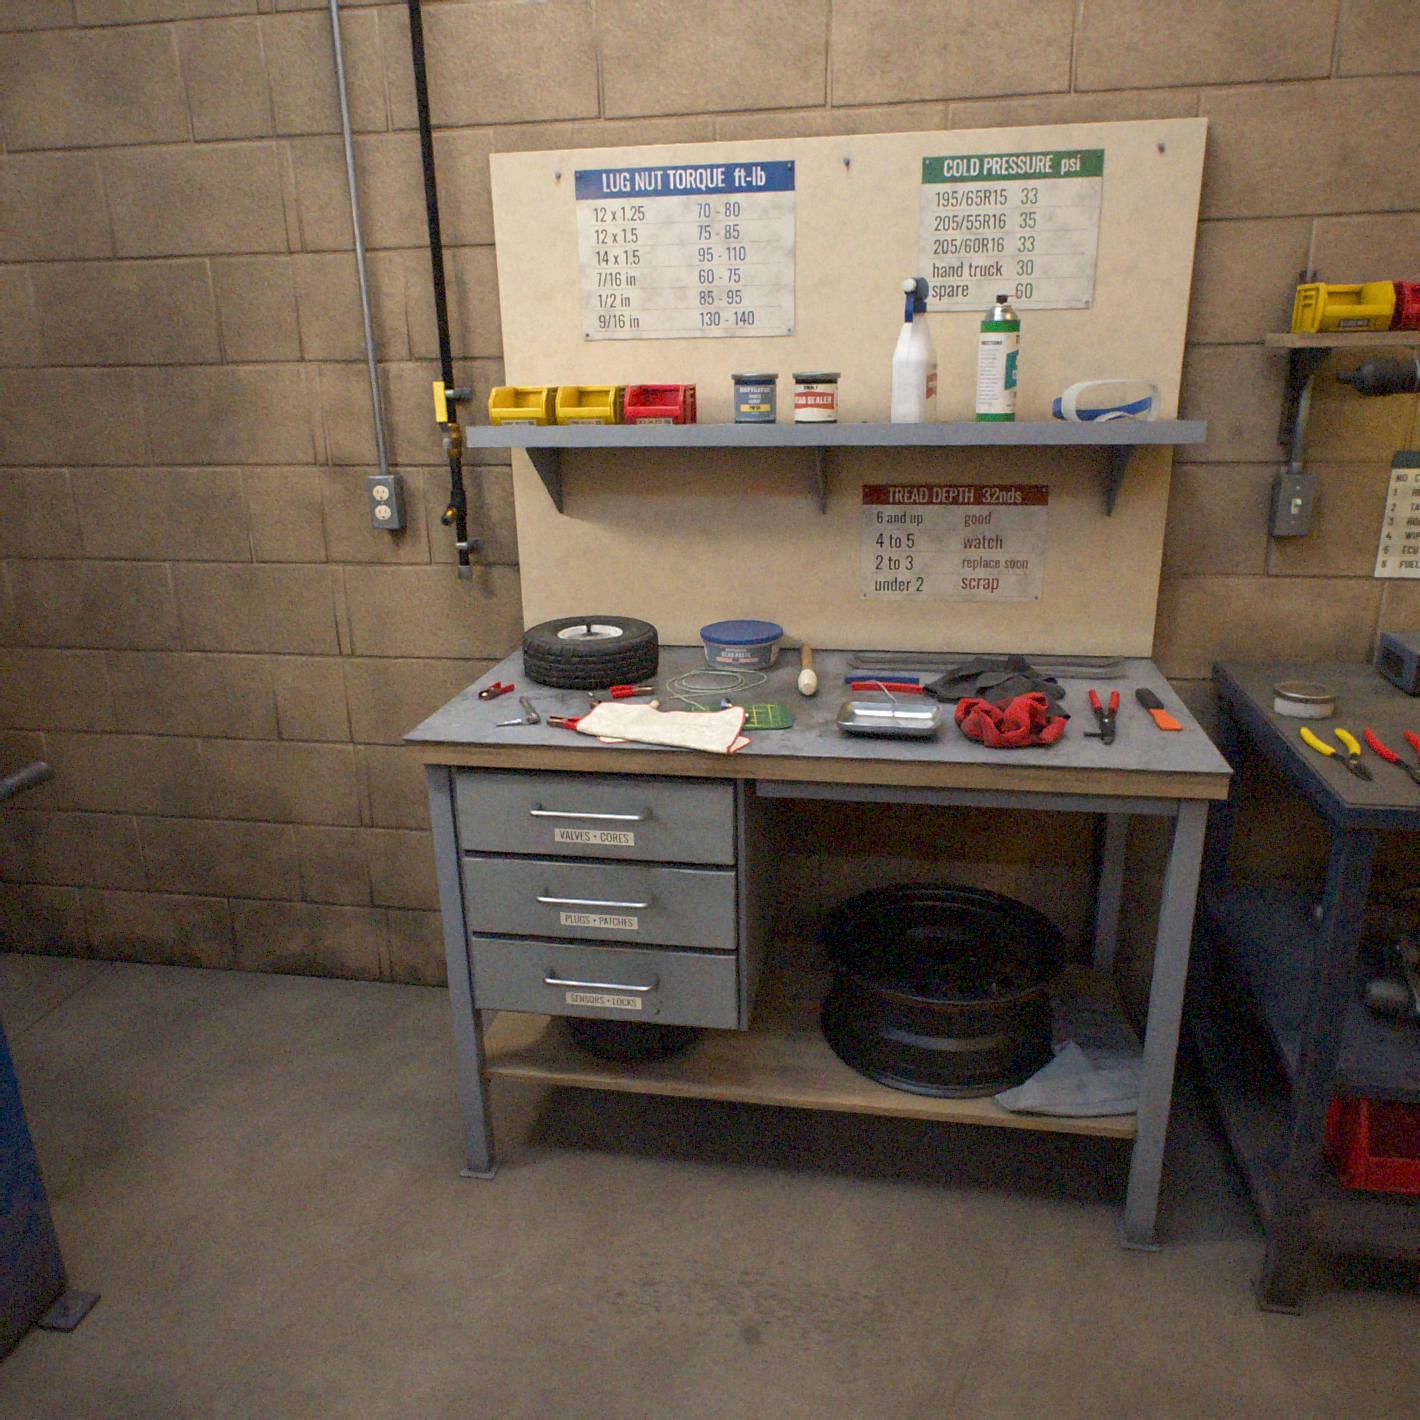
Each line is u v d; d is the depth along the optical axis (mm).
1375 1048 1704
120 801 2655
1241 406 1983
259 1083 2330
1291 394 1950
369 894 2618
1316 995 1582
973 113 1912
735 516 2174
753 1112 2212
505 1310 1768
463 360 2194
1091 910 2327
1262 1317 1728
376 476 2246
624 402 1968
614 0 1951
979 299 1979
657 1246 1887
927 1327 1722
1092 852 2287
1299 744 1665
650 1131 2164
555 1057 2040
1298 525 1987
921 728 1686
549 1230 1926
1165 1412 1578
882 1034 1950
